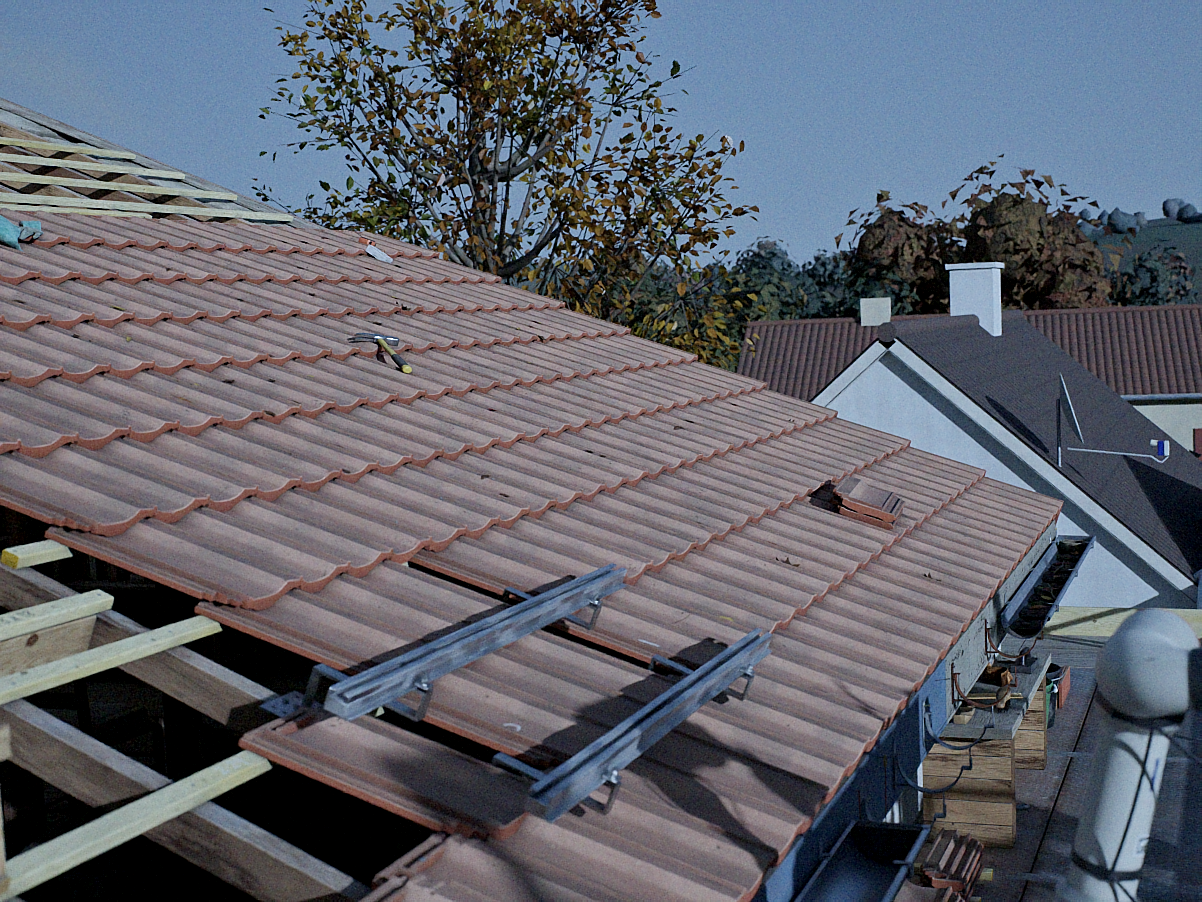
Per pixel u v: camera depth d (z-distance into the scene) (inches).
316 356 214.92
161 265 234.97
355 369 214.48
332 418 189.54
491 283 330.47
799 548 202.76
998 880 202.70
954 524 249.86
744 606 168.43
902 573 207.01
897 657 168.98
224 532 141.29
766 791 125.28
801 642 165.06
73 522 130.60
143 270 226.96
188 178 348.87
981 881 202.61
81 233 237.00
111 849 168.58
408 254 327.39
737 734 134.90
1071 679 307.22
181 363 187.23
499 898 97.79
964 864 197.37
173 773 208.65
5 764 220.55
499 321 289.77
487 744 118.39
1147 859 207.86
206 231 276.52
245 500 150.83
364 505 162.03
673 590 168.46
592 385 260.41
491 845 103.12
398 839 200.44
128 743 288.88
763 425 274.55
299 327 227.91
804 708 147.22
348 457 172.07
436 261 335.53
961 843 204.79
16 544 326.83
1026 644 339.91
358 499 162.80
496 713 123.60
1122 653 82.78
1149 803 87.52
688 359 317.13
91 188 306.65
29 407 156.35
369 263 300.65
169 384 179.02
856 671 161.96
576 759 107.30
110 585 336.12
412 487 171.98
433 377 226.64
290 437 174.31
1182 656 80.93
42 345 175.38
